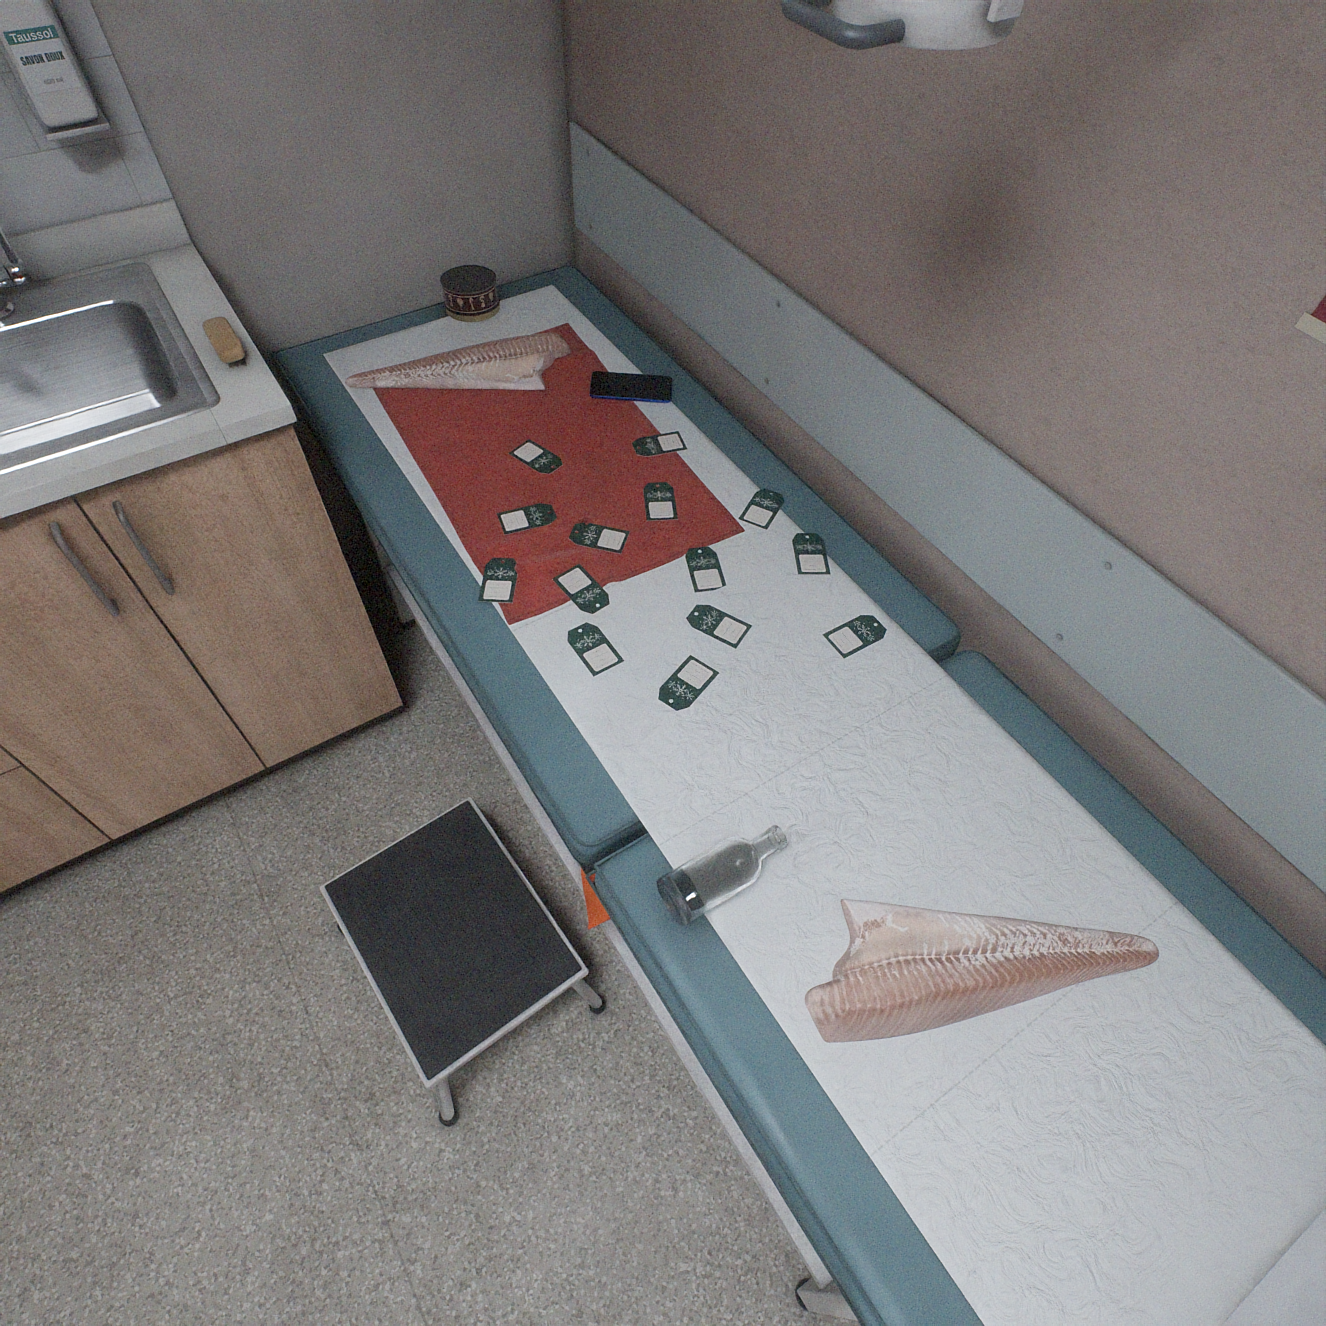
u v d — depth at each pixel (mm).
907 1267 786
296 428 1785
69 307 1299
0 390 1309
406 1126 1452
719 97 1251
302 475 1299
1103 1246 799
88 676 1339
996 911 989
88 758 1456
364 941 1408
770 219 1271
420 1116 1461
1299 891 992
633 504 1370
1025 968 929
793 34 1084
